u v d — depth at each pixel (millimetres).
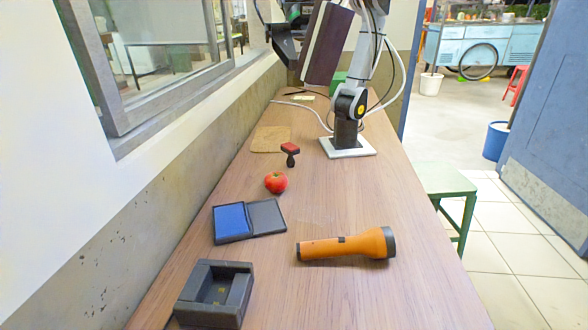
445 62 4646
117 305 393
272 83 1417
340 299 428
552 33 1656
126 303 411
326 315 407
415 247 516
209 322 379
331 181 720
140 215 436
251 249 523
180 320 385
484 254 1458
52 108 291
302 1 473
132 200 417
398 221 580
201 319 378
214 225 576
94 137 345
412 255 500
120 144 418
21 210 265
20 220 264
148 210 455
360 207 624
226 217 583
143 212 443
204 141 654
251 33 1389
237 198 667
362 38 770
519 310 1188
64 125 305
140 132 460
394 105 1900
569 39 1494
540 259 1420
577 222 1432
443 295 429
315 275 468
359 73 779
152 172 463
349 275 466
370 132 994
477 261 1420
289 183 718
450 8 4265
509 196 1887
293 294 438
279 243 535
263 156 854
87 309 343
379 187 690
